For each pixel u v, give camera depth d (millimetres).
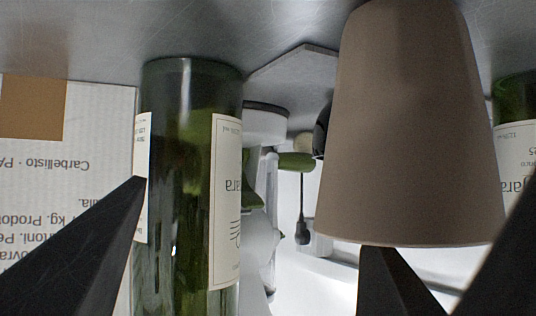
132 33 183
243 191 349
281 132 352
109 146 279
